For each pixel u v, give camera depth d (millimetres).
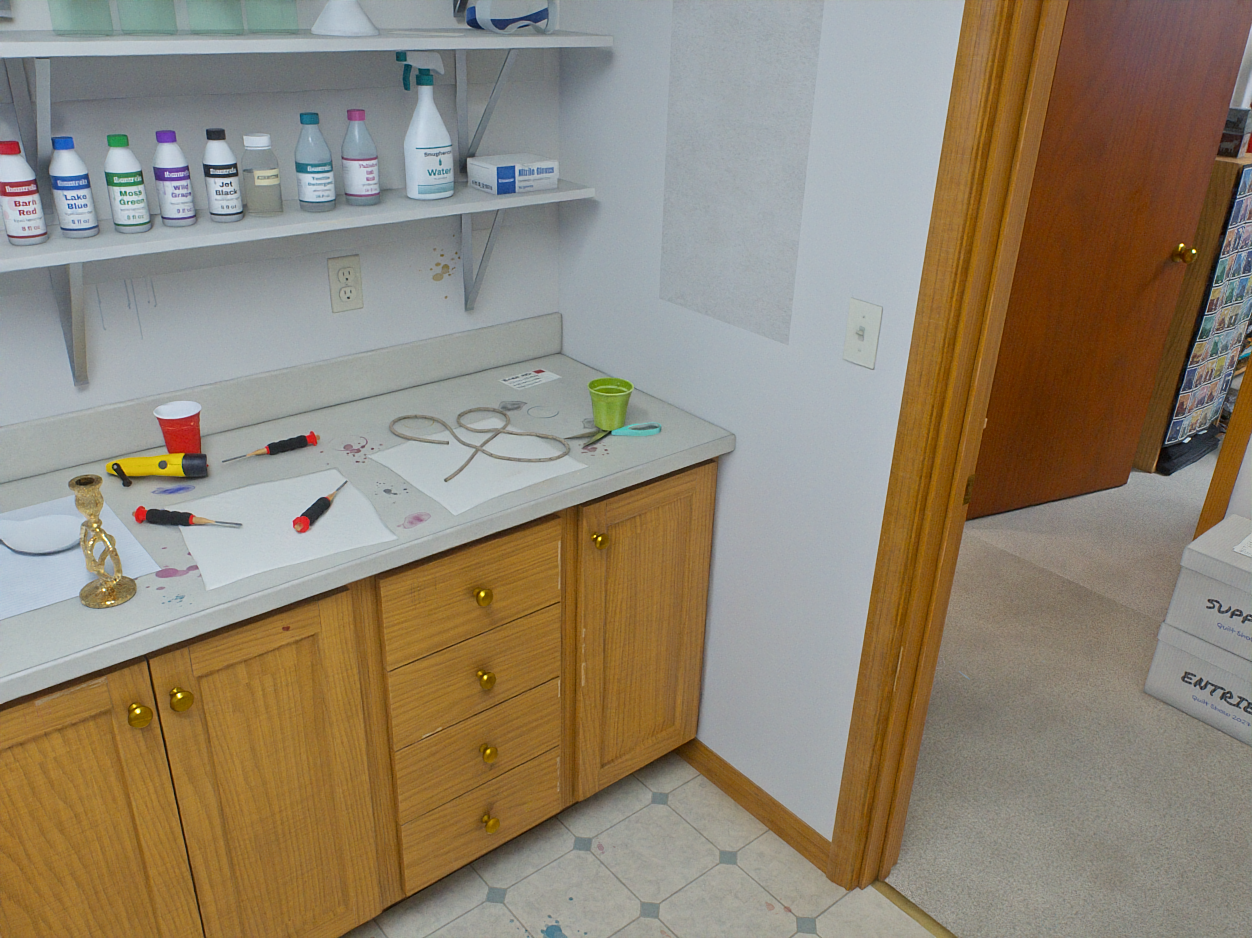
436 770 1927
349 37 1711
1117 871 2276
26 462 1814
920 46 1571
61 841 1485
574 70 2213
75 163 1611
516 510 1790
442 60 2049
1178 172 3447
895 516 1828
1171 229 3546
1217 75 3340
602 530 1987
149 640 1433
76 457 1866
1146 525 3752
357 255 2096
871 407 1824
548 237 2393
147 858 1588
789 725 2222
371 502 1784
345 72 1933
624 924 2105
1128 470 4000
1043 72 1525
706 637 2369
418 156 1962
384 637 1736
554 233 2400
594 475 1911
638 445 2039
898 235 1689
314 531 1688
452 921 2098
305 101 1924
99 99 1707
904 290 1707
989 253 1627
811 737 2176
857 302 1782
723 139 1932
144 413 1917
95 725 1460
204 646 1521
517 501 1808
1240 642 2614
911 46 1583
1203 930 2140
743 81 1858
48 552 1581
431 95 1952
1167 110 3311
